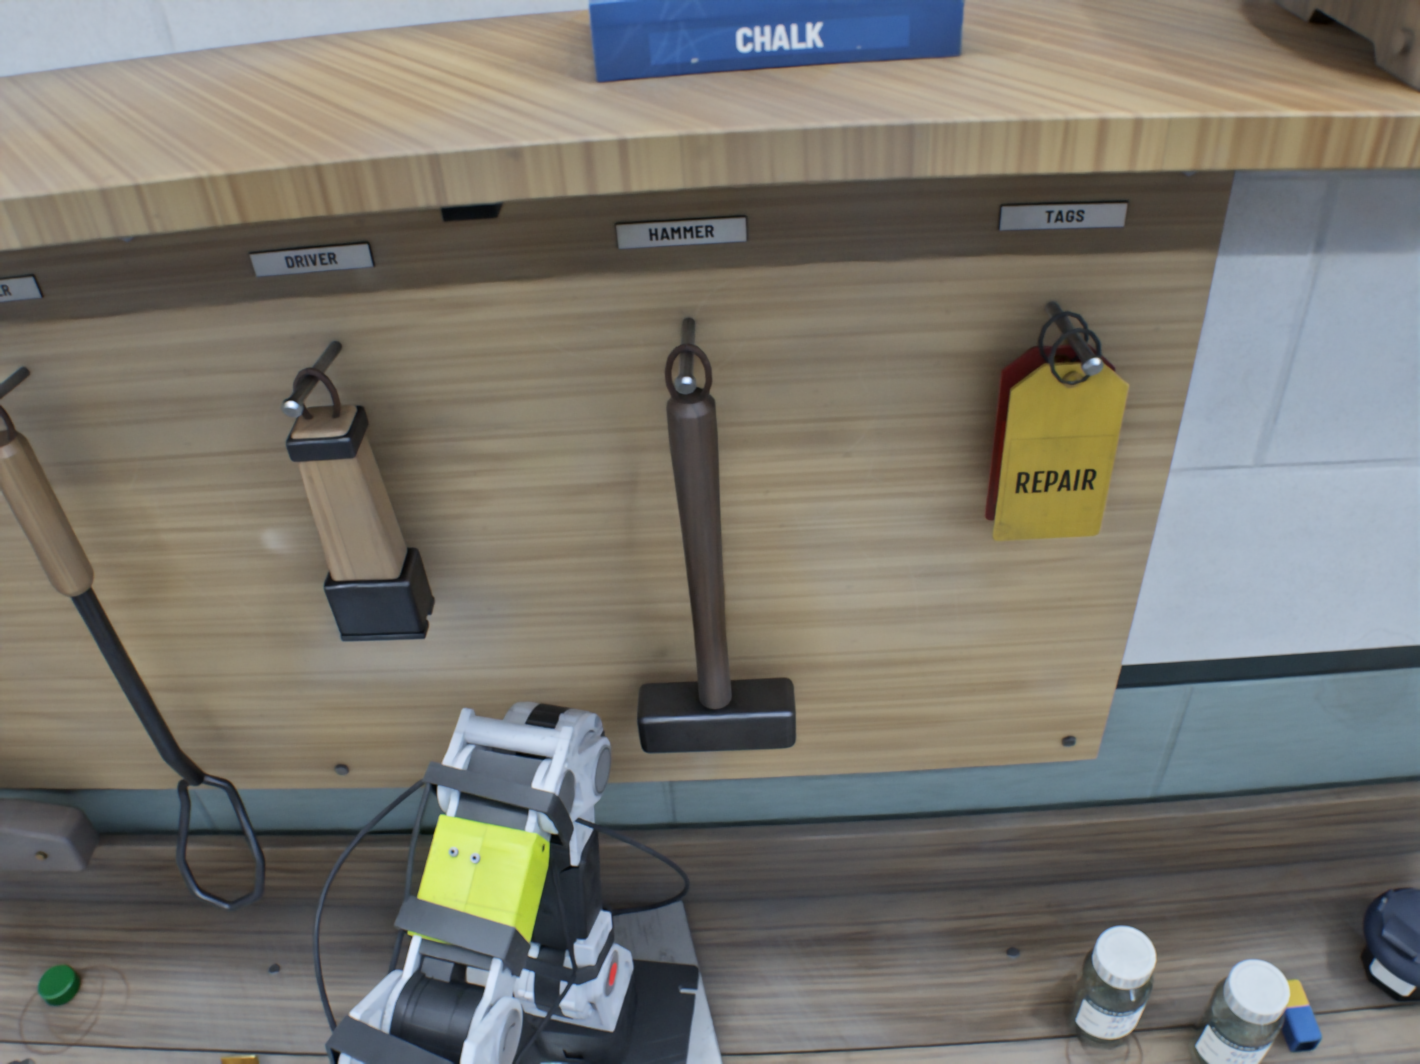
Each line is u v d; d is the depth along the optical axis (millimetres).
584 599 820
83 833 938
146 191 432
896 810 1019
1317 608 861
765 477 750
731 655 857
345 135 447
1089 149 424
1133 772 989
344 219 631
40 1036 971
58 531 705
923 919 1032
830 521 774
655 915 1042
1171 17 516
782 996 981
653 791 999
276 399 708
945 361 693
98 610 757
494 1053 624
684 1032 940
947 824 996
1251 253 667
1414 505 794
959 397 710
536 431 726
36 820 918
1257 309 692
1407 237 658
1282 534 811
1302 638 882
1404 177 633
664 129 424
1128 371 697
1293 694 926
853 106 432
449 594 817
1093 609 828
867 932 1026
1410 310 690
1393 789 982
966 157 427
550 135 427
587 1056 911
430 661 861
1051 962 987
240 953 1037
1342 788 988
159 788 971
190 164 437
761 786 995
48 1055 955
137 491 755
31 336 676
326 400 709
